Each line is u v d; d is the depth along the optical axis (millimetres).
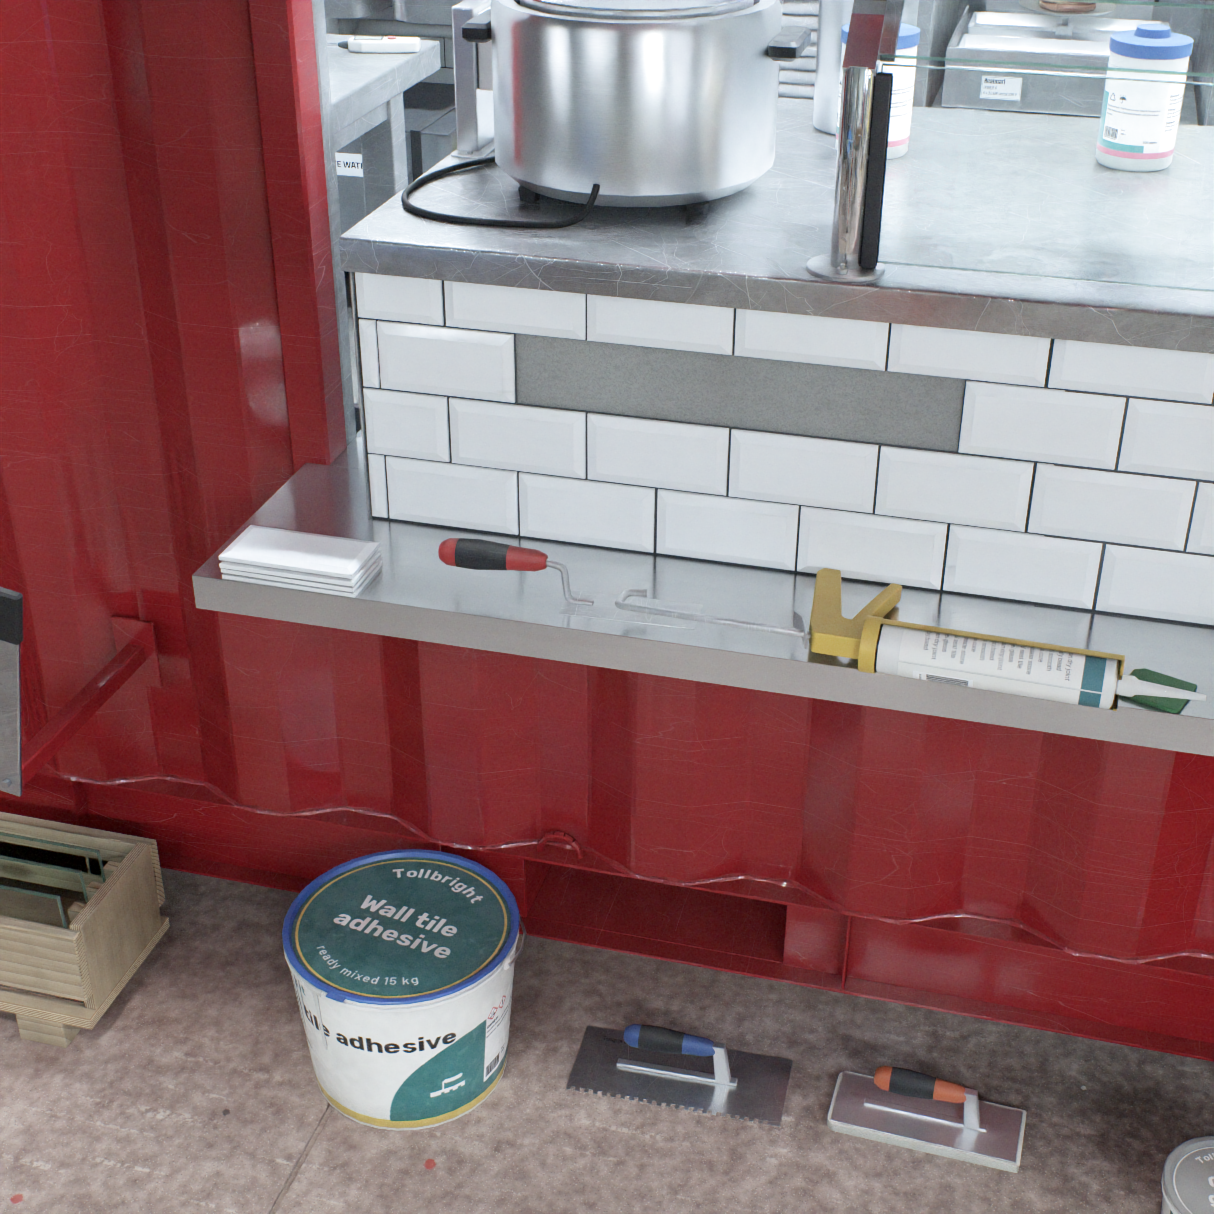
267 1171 2110
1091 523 1697
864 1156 2134
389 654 2202
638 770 2153
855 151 1587
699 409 1760
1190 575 1695
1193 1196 1943
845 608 1752
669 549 1838
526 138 1791
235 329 1998
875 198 1612
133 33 1863
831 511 1770
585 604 1752
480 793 2239
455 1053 2114
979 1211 2060
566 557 1846
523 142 1797
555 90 1741
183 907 2544
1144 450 1646
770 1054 2286
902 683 1644
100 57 1917
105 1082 2238
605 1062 2271
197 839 2470
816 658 1667
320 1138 2156
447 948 2124
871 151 1592
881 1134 2149
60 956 2203
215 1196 2076
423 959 2106
